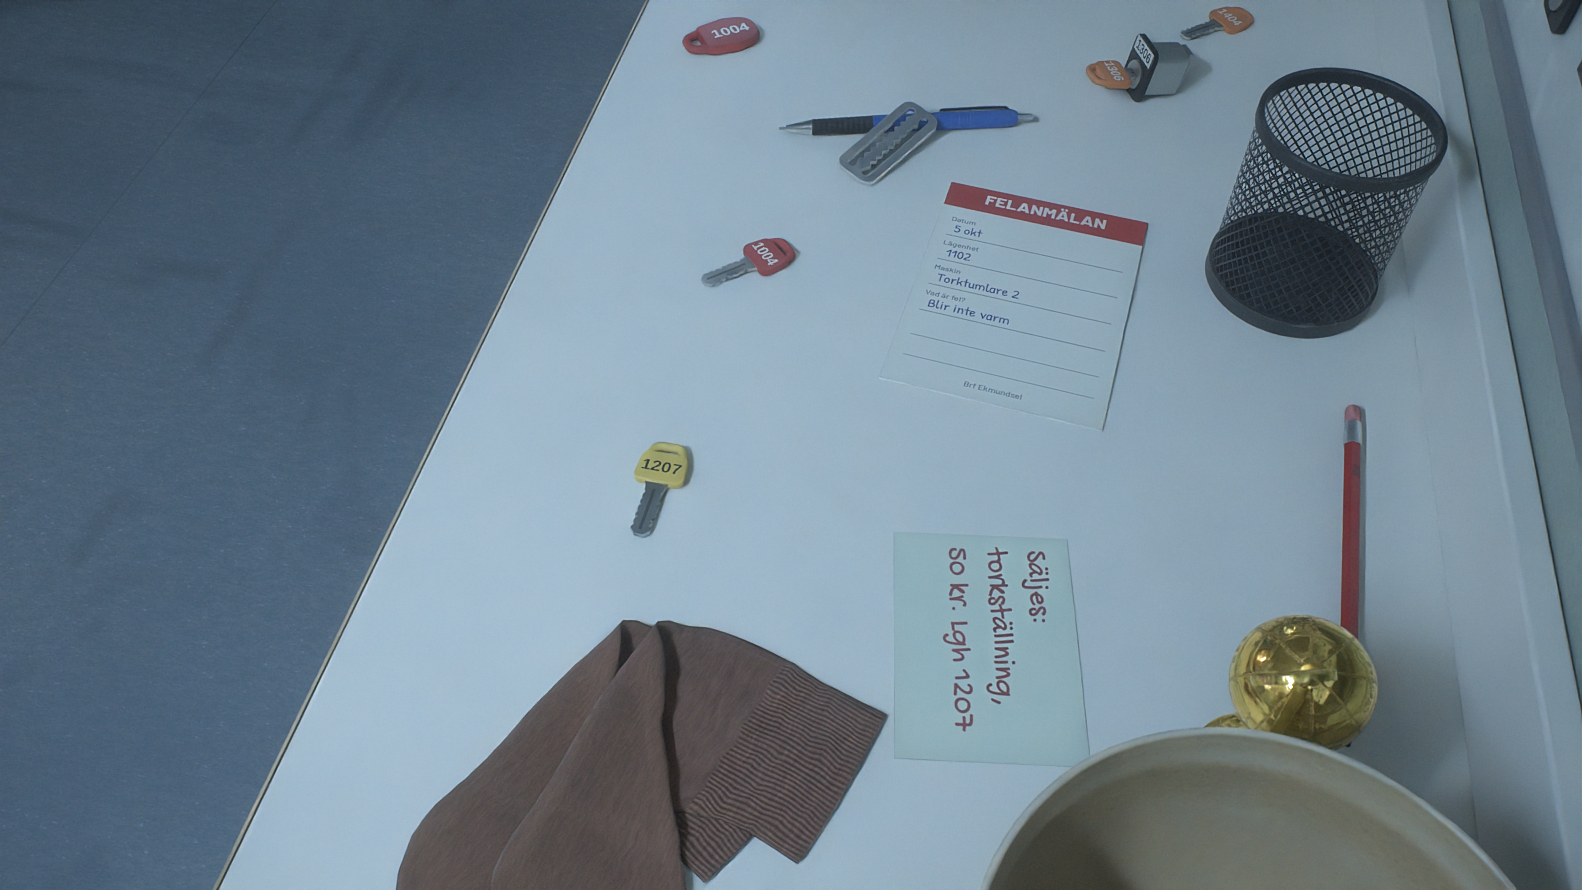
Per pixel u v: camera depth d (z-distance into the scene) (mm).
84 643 1562
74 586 1612
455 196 2069
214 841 1412
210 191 2072
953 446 600
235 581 1618
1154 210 702
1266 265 672
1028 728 511
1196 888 438
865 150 732
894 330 645
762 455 595
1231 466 594
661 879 470
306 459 1738
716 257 677
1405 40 741
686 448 598
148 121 2181
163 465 1730
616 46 2322
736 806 486
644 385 621
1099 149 734
